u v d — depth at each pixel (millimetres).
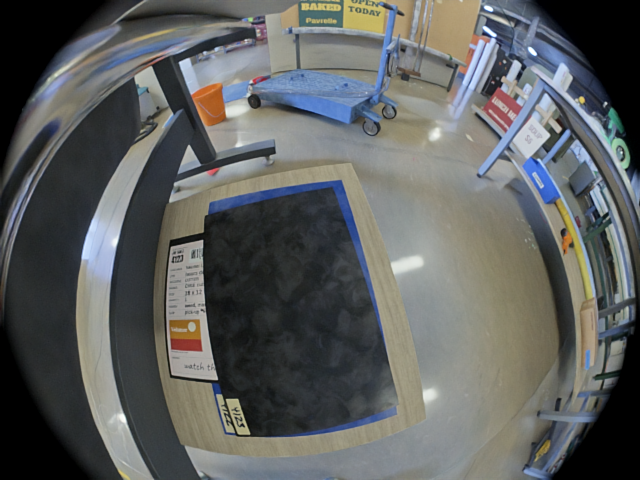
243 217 371
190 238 351
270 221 368
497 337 529
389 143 960
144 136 1120
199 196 401
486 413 380
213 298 303
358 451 387
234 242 348
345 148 919
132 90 240
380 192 800
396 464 341
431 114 1216
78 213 170
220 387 239
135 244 269
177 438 172
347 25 987
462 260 676
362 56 1480
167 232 361
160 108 1382
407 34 1029
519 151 1037
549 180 534
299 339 283
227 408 223
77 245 175
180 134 452
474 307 593
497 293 611
